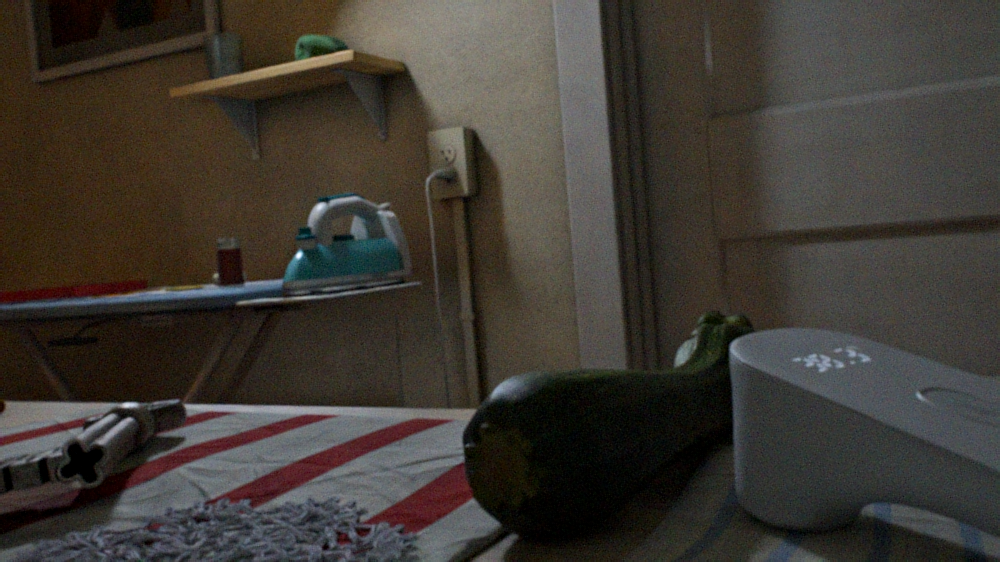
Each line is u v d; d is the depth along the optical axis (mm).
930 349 1350
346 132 1700
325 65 1523
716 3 1455
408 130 1636
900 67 1339
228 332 1468
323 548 225
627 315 1465
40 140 2110
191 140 1887
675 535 211
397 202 1659
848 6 1365
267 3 1764
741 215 1452
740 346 210
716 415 278
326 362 1765
